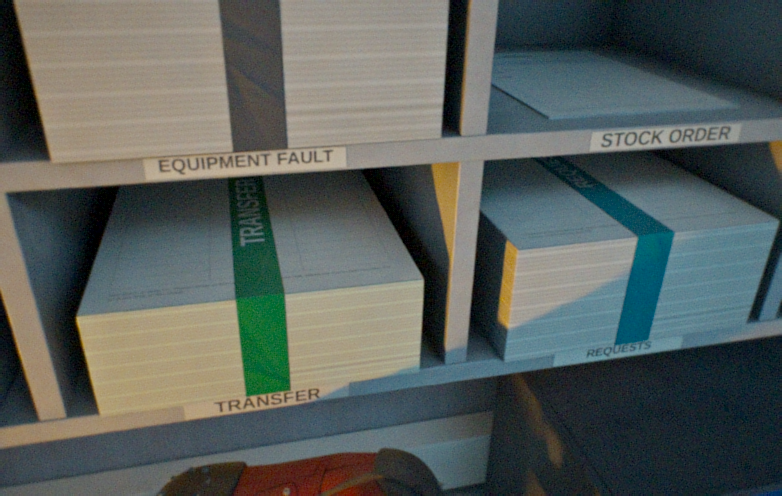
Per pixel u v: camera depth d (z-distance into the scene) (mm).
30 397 426
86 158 334
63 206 447
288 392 440
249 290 403
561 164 574
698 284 484
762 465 629
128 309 382
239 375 421
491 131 396
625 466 625
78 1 302
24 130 378
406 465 382
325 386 445
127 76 322
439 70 362
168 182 561
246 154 358
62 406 404
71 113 323
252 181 566
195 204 520
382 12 340
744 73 513
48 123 322
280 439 850
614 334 485
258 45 331
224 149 351
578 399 710
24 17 299
